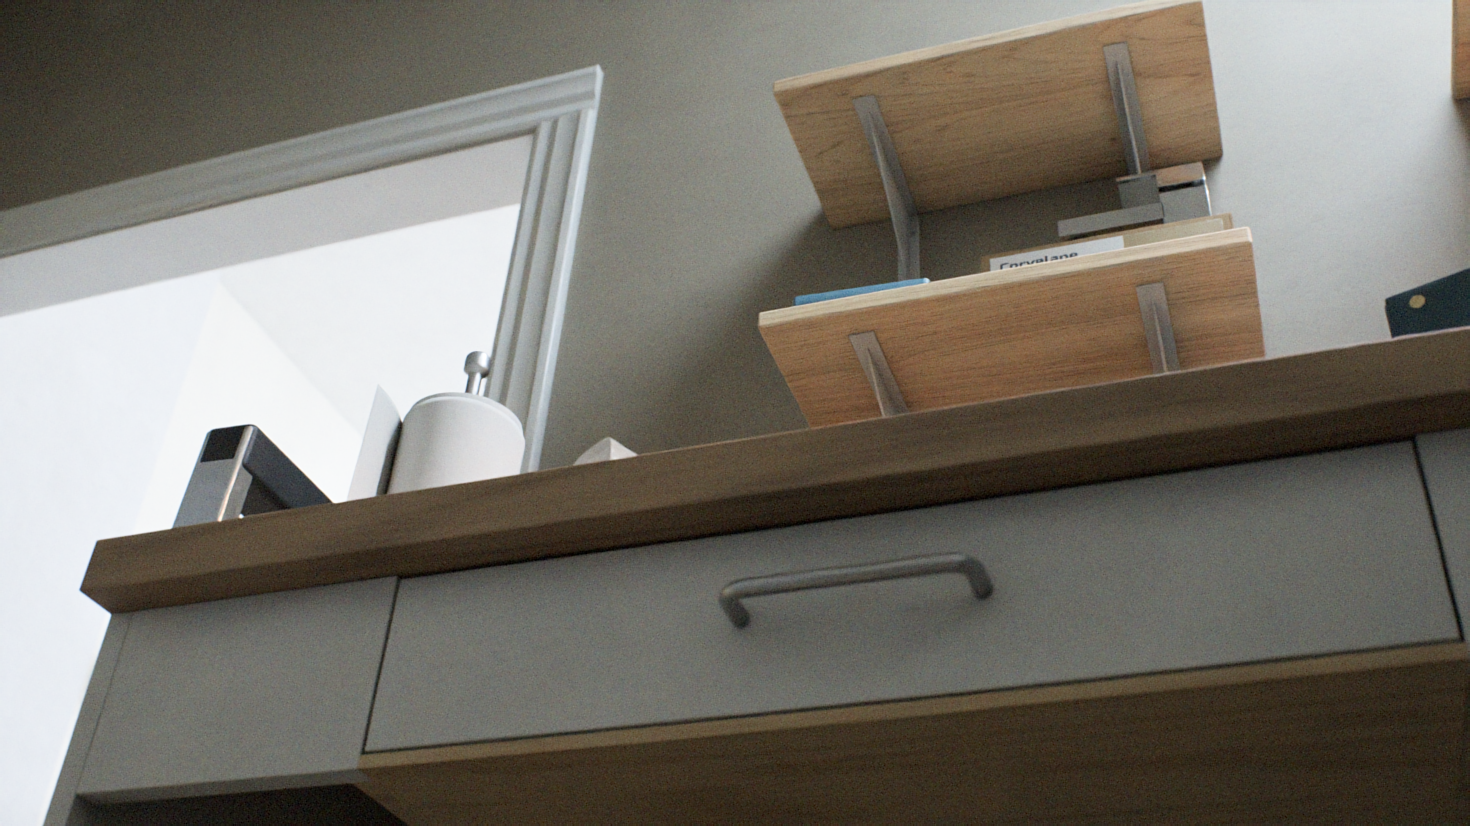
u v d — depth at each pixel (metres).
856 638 0.770
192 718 0.881
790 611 0.792
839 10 1.991
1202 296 1.335
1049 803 0.815
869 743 0.763
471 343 3.681
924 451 0.787
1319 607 0.700
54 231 2.279
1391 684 0.687
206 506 1.137
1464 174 1.516
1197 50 1.515
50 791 2.797
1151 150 1.629
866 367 1.435
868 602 0.780
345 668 0.866
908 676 0.748
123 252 2.282
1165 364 1.366
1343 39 1.676
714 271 1.780
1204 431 0.742
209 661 0.903
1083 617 0.736
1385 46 1.650
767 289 1.735
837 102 1.597
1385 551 0.705
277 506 1.197
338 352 3.734
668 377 1.704
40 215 2.311
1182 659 0.707
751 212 1.818
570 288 1.843
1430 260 1.469
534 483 0.861
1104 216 1.510
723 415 1.646
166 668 0.911
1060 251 1.433
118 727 0.895
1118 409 0.763
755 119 1.916
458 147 2.083
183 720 0.882
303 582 0.908
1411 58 1.628
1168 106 1.577
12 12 2.793
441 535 0.861
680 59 2.038
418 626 0.867
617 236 1.870
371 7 2.375
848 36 1.953
